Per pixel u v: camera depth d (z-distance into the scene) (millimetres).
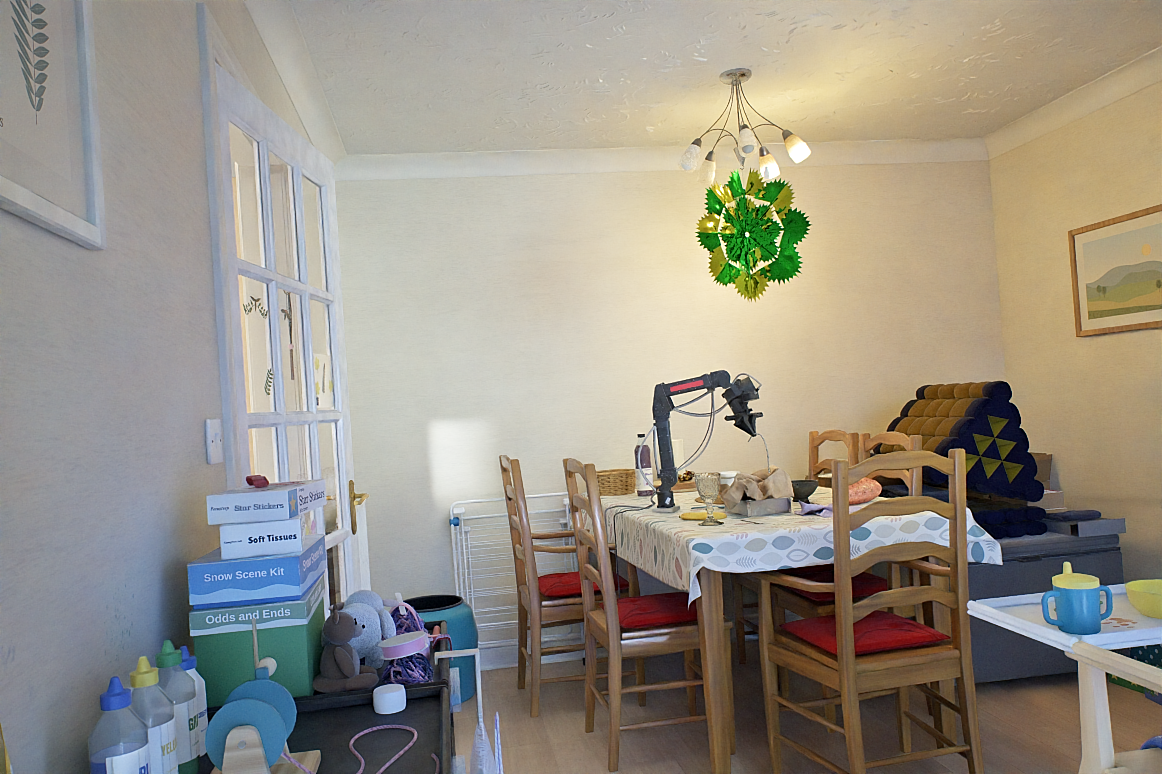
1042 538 3372
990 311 4507
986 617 1638
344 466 2610
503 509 4127
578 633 4158
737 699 3448
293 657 1306
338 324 2641
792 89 3519
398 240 4090
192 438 1555
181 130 1619
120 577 1174
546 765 2944
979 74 3497
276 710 959
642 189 4263
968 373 4481
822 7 2777
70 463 1042
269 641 1301
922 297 4456
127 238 1291
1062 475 4144
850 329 4396
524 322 4164
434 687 1287
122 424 1220
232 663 1292
